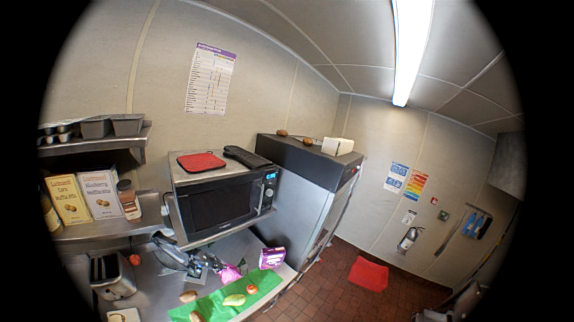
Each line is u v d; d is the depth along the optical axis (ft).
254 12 1.779
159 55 1.354
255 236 3.649
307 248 2.700
